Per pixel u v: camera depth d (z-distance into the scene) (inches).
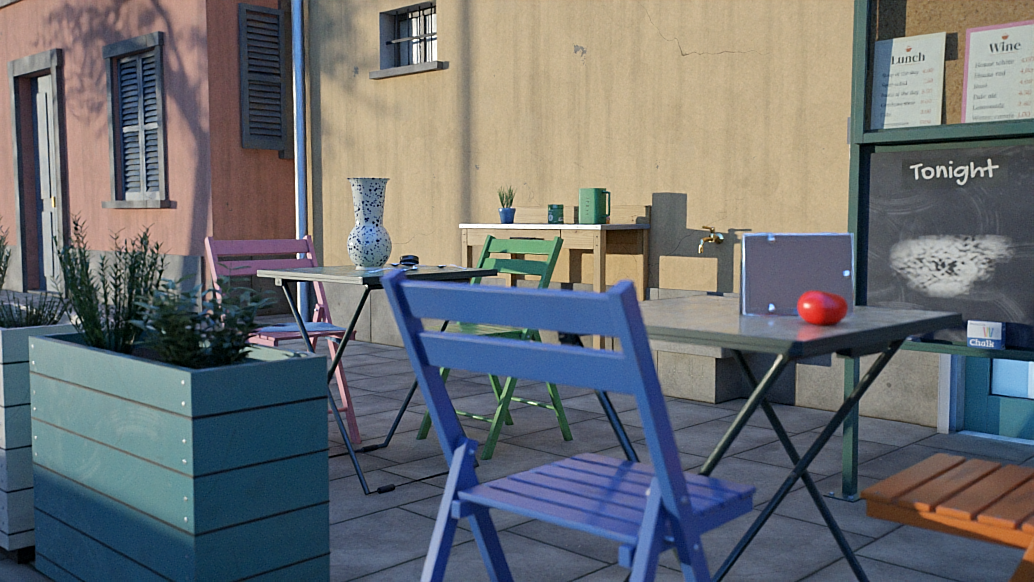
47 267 449.50
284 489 77.16
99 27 386.89
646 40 203.18
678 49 197.77
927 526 59.42
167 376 73.60
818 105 177.37
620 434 70.99
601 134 212.85
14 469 99.49
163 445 74.64
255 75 340.11
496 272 136.05
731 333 61.84
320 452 79.41
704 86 193.93
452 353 58.60
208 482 72.46
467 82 241.73
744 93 187.77
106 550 82.90
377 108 267.36
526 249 154.49
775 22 182.50
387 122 264.65
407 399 145.82
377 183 132.64
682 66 197.31
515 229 209.90
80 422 85.43
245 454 74.53
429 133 252.78
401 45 267.74
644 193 205.57
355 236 132.71
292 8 284.96
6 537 99.76
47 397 90.40
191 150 341.35
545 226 203.26
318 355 79.32
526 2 226.38
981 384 160.34
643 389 49.37
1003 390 160.54
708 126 193.75
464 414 150.02
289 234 355.95
